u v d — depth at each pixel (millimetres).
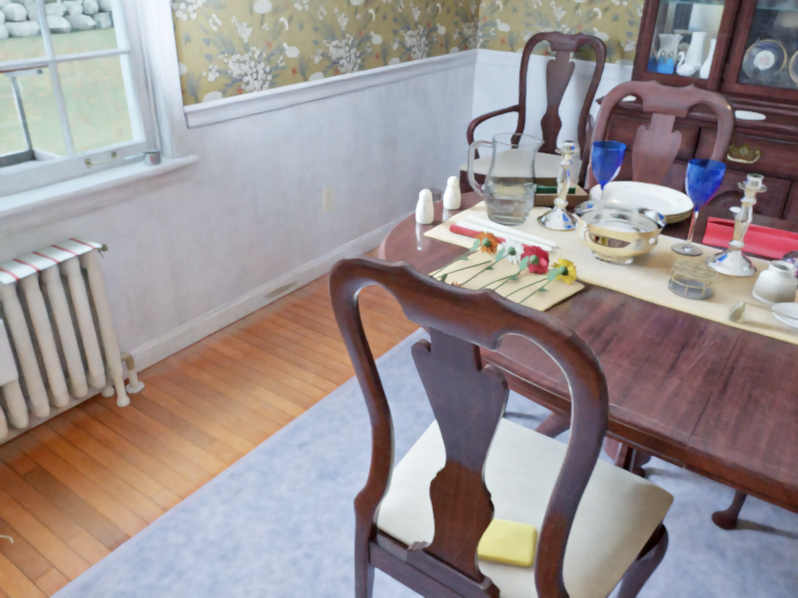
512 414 2212
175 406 2225
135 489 1884
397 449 2046
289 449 2036
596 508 1198
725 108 1870
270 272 2844
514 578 1079
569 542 1128
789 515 1832
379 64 3039
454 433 961
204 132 2344
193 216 2413
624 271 1460
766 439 966
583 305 1320
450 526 1052
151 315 2387
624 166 2873
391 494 1238
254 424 2150
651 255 1541
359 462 1991
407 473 1283
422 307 804
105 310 2051
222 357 2494
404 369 2434
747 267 1450
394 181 3419
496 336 758
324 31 2686
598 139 2075
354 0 2777
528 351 1165
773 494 968
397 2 3014
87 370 2106
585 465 817
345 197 3121
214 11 2230
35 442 2048
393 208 3485
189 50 2195
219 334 2640
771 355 1170
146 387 2316
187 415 2184
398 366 2451
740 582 1633
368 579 1227
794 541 1751
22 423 1925
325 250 3114
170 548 1692
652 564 1315
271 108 2559
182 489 1887
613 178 2921
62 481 1903
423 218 1680
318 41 2675
